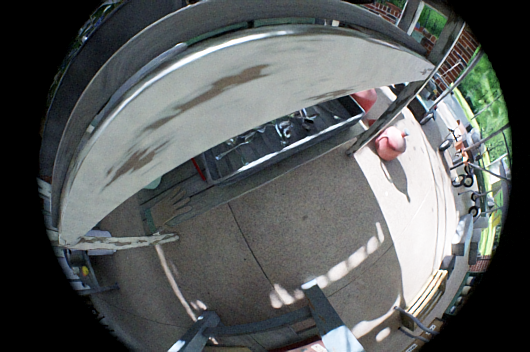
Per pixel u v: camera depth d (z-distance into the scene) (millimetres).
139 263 401
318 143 457
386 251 459
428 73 123
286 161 434
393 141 522
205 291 404
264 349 155
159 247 467
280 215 552
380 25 59
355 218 536
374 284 391
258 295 414
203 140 69
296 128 423
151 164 58
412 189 567
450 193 516
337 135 470
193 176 417
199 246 493
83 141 497
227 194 398
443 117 893
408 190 567
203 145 73
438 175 587
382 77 89
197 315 327
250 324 256
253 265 472
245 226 535
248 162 383
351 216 541
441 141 715
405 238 466
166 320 248
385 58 63
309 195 581
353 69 68
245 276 451
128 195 63
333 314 193
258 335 195
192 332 163
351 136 469
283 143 393
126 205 530
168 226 345
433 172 599
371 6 691
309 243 507
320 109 453
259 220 545
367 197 569
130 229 477
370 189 582
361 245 487
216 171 363
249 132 411
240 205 567
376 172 613
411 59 69
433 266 318
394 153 541
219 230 525
